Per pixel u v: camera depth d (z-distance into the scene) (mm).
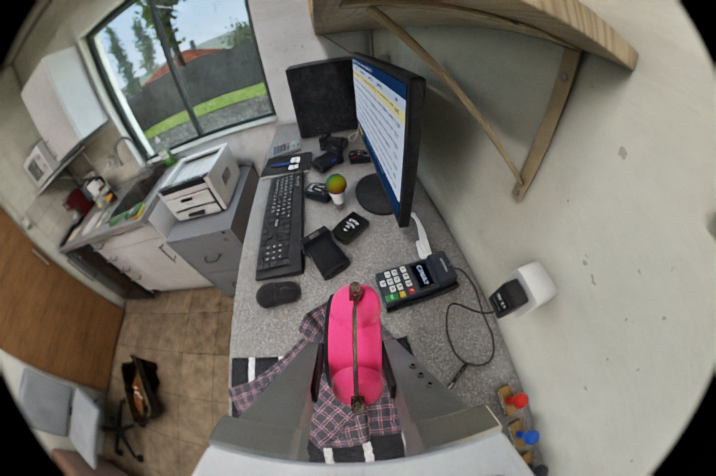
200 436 708
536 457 166
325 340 88
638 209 99
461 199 486
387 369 73
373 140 530
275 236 587
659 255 75
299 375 67
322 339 374
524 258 297
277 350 390
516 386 283
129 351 1009
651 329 70
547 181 228
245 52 6663
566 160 188
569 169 187
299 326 392
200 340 1170
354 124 1016
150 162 1095
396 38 594
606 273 143
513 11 74
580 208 179
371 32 813
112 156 926
